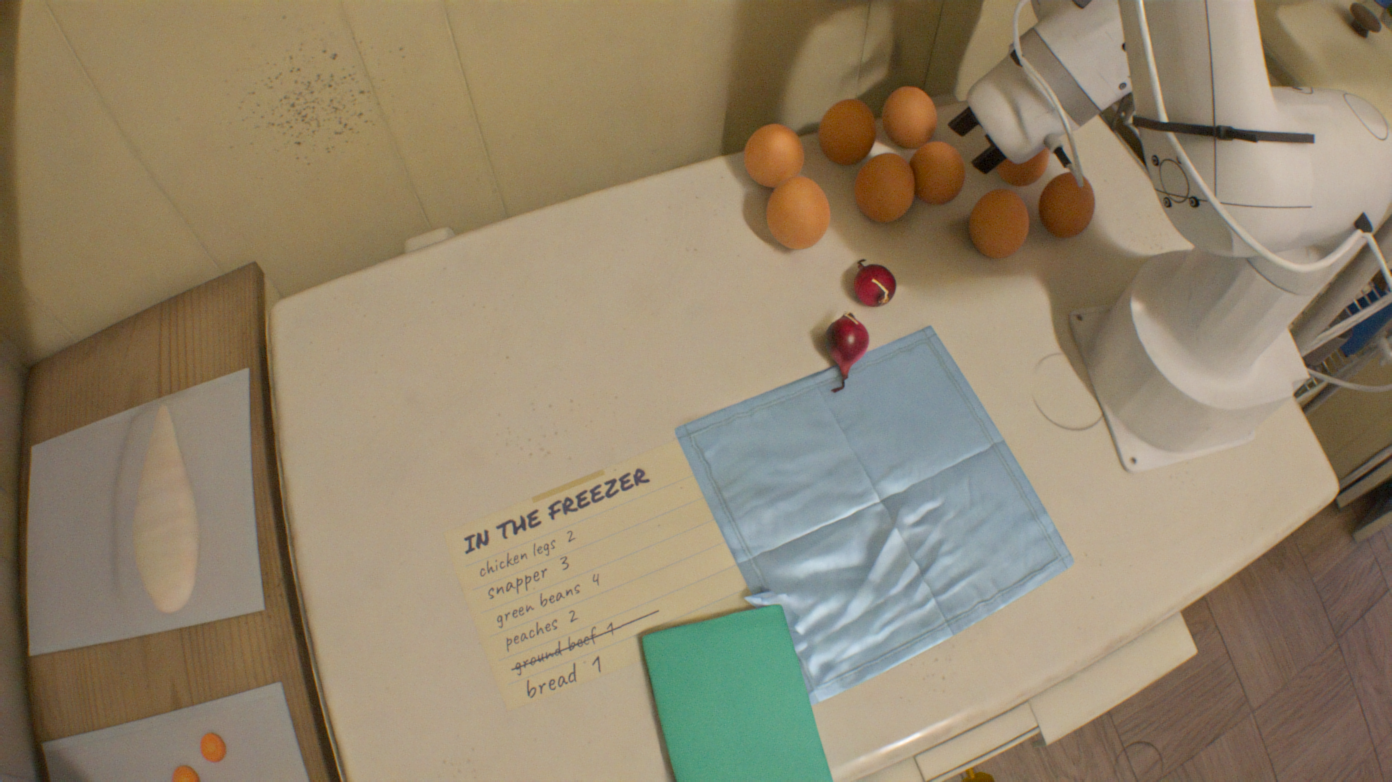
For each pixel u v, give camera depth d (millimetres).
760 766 398
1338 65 534
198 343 584
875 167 551
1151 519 478
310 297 566
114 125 454
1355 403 1277
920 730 423
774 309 555
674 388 527
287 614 481
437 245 587
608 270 572
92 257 540
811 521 484
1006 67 515
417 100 577
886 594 461
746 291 562
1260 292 369
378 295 565
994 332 546
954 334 546
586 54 604
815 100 742
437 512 487
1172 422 465
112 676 447
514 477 499
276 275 669
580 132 676
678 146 735
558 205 603
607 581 467
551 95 627
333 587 462
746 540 478
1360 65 533
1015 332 546
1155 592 455
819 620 455
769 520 484
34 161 432
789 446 507
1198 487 488
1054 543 473
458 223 714
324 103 540
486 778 410
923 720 425
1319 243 325
